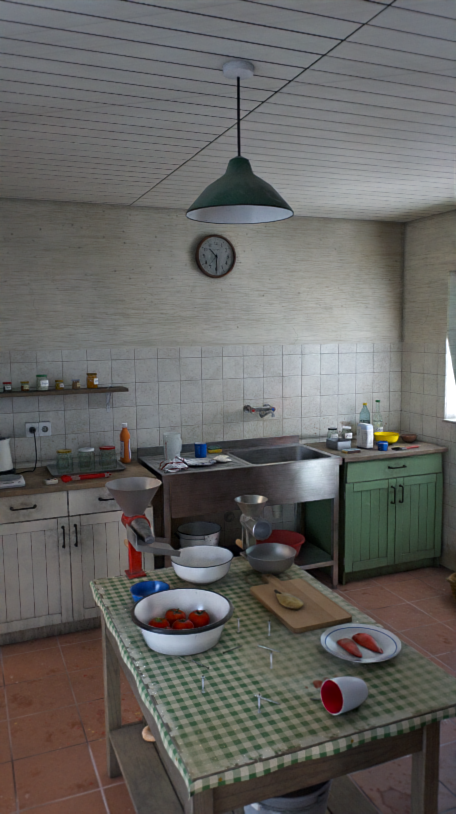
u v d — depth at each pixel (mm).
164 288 4215
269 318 4522
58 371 4016
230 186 1860
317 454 4376
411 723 1598
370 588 4281
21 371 3932
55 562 3576
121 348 4150
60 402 4040
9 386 3818
